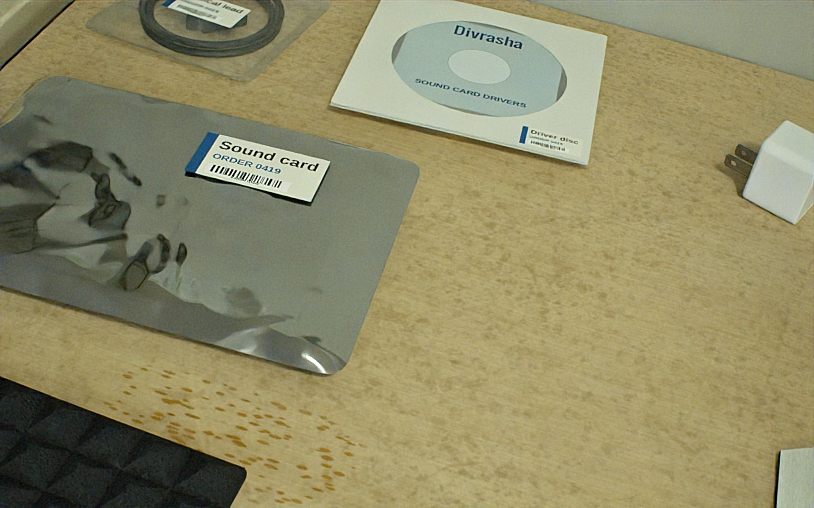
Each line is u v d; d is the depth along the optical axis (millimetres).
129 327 451
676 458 436
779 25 658
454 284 493
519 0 686
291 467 411
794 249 541
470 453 426
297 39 622
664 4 672
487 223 526
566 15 680
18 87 559
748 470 435
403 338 465
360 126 569
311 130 562
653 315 494
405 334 467
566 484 420
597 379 462
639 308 496
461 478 417
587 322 486
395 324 471
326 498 403
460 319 478
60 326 446
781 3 650
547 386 456
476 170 554
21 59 577
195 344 449
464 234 518
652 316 494
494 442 431
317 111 574
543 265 509
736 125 615
